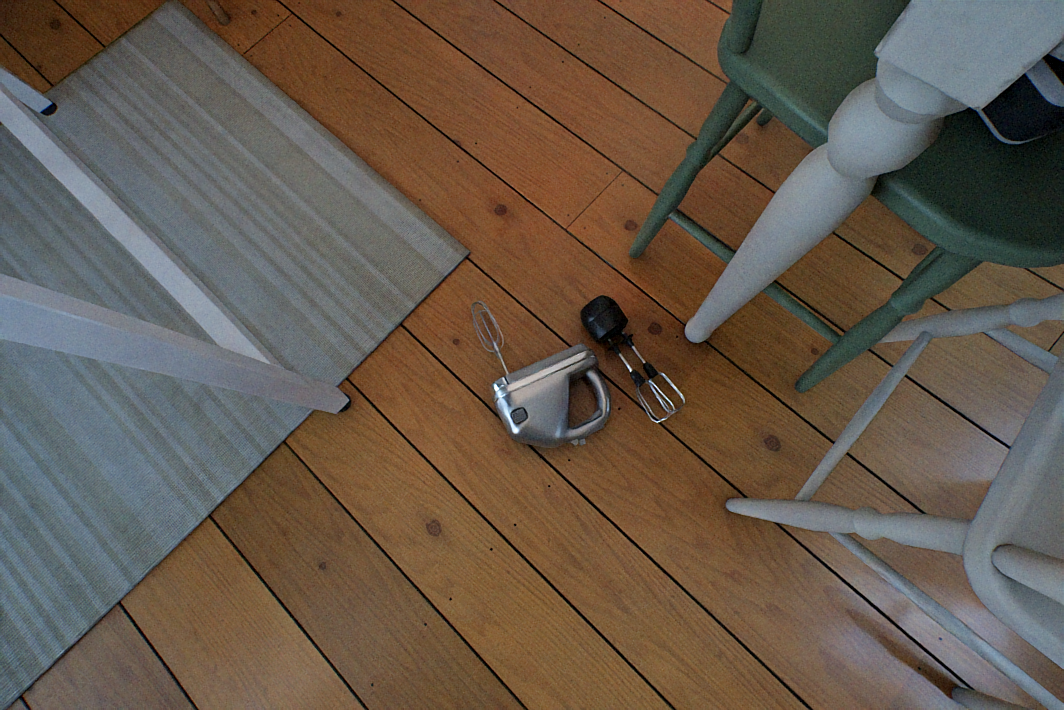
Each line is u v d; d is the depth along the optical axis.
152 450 0.868
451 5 1.089
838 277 0.872
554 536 0.794
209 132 1.037
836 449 0.640
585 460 0.821
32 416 0.899
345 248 0.946
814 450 0.801
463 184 0.972
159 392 0.895
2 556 0.838
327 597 0.792
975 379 0.813
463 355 0.881
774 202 0.448
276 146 1.017
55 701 0.782
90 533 0.838
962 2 0.240
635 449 0.820
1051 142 0.425
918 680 0.712
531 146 0.984
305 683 0.763
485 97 1.022
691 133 0.967
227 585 0.807
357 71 1.061
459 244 0.932
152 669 0.783
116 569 0.820
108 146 1.042
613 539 0.787
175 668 0.781
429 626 0.771
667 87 0.998
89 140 1.049
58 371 0.918
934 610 0.543
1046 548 0.348
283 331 0.910
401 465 0.839
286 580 0.803
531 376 0.779
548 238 0.929
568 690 0.736
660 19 1.042
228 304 0.932
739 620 0.745
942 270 0.488
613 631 0.753
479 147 0.991
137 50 1.103
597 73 1.018
